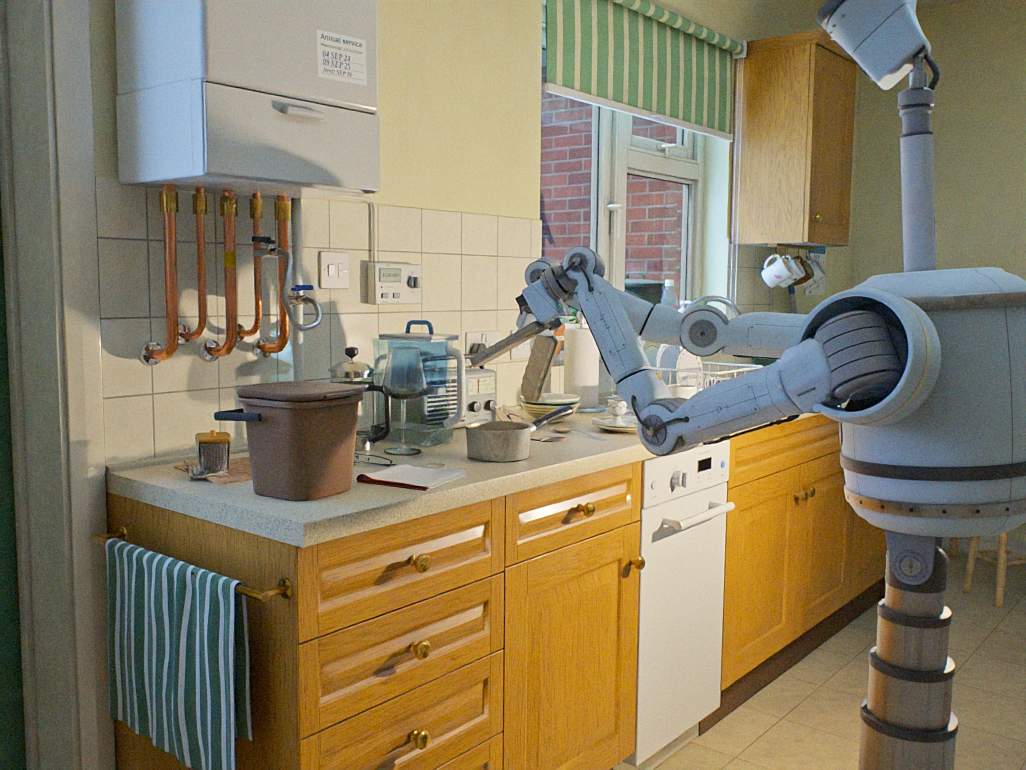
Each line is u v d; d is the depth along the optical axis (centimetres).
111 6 175.0
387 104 229.3
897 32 158.1
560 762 205.2
